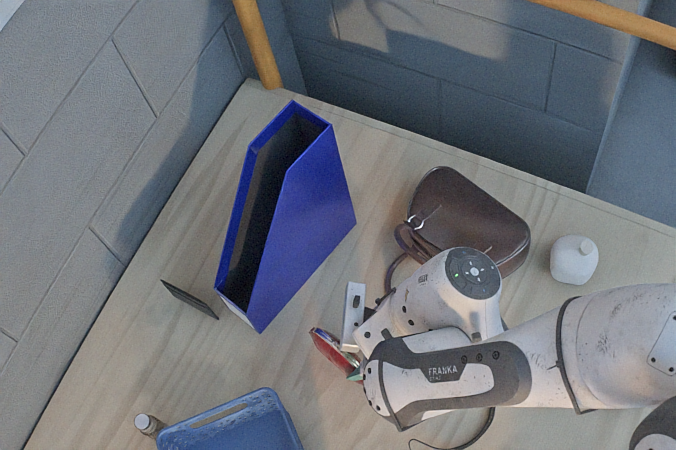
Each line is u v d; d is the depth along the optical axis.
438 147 1.409
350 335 0.987
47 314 1.204
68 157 1.121
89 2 1.033
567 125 1.473
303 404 1.224
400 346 0.829
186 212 1.411
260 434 1.204
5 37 0.907
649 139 1.930
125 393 1.268
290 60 1.703
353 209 1.309
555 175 1.651
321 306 1.296
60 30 1.000
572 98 1.392
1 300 1.082
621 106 1.985
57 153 1.094
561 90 1.387
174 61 1.291
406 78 1.600
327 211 1.228
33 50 0.966
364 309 1.009
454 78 1.519
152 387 1.267
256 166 1.124
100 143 1.184
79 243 1.224
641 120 1.958
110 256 1.324
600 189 1.885
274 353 1.269
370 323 0.951
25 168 1.038
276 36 1.599
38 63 0.985
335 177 1.182
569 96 1.391
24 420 1.231
